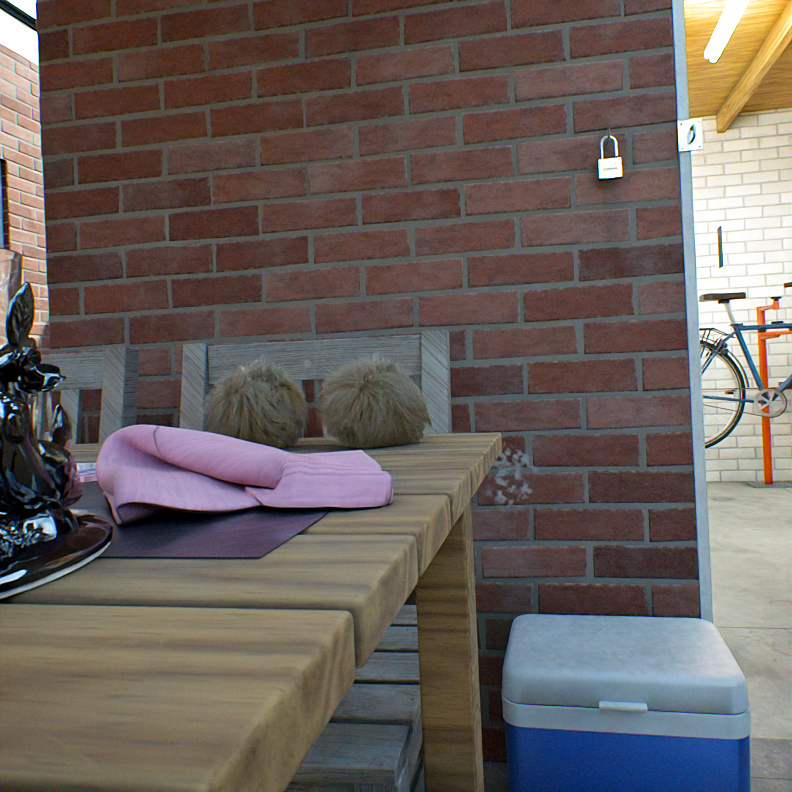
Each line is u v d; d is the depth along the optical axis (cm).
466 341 137.1
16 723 13.7
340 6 141.3
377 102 140.0
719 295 388.0
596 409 132.3
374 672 81.7
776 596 222.4
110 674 15.8
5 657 17.1
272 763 13.7
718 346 390.0
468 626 65.0
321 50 142.1
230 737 12.8
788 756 133.2
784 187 427.2
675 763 97.8
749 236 431.0
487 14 136.0
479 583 136.5
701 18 310.3
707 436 435.9
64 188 153.4
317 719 16.3
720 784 96.7
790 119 426.6
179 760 12.1
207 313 147.1
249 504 34.0
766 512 343.6
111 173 150.9
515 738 102.7
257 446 39.9
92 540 26.2
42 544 24.8
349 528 29.9
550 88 133.7
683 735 97.4
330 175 141.8
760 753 134.6
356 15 140.8
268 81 144.2
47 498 27.0
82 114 152.2
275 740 13.9
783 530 306.5
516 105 135.2
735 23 280.8
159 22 149.1
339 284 141.5
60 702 14.5
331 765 62.6
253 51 144.9
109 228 151.1
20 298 29.2
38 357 30.0
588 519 132.5
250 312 145.3
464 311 136.8
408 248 139.0
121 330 150.7
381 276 140.0
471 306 136.5
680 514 129.5
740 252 432.1
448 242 137.6
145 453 41.0
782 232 427.4
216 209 146.6
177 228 148.2
